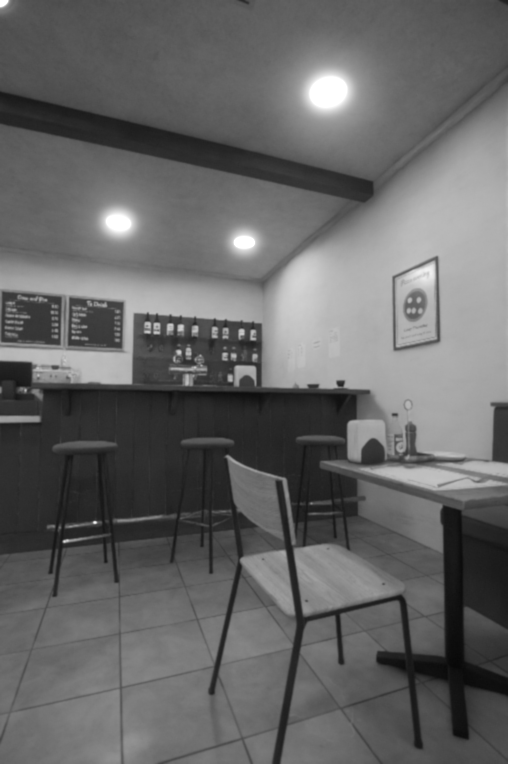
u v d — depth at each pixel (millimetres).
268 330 5605
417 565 2339
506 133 2175
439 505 2571
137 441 2788
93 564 2329
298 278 4703
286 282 5039
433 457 1592
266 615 1777
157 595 1957
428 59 2090
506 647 1537
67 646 1534
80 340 4907
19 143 2789
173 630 1652
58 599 1905
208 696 1276
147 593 1977
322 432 3315
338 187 3128
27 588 2015
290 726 1156
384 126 2608
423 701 1255
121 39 1984
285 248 4679
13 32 1941
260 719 1182
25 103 2358
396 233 3042
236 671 1398
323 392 3106
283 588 1097
